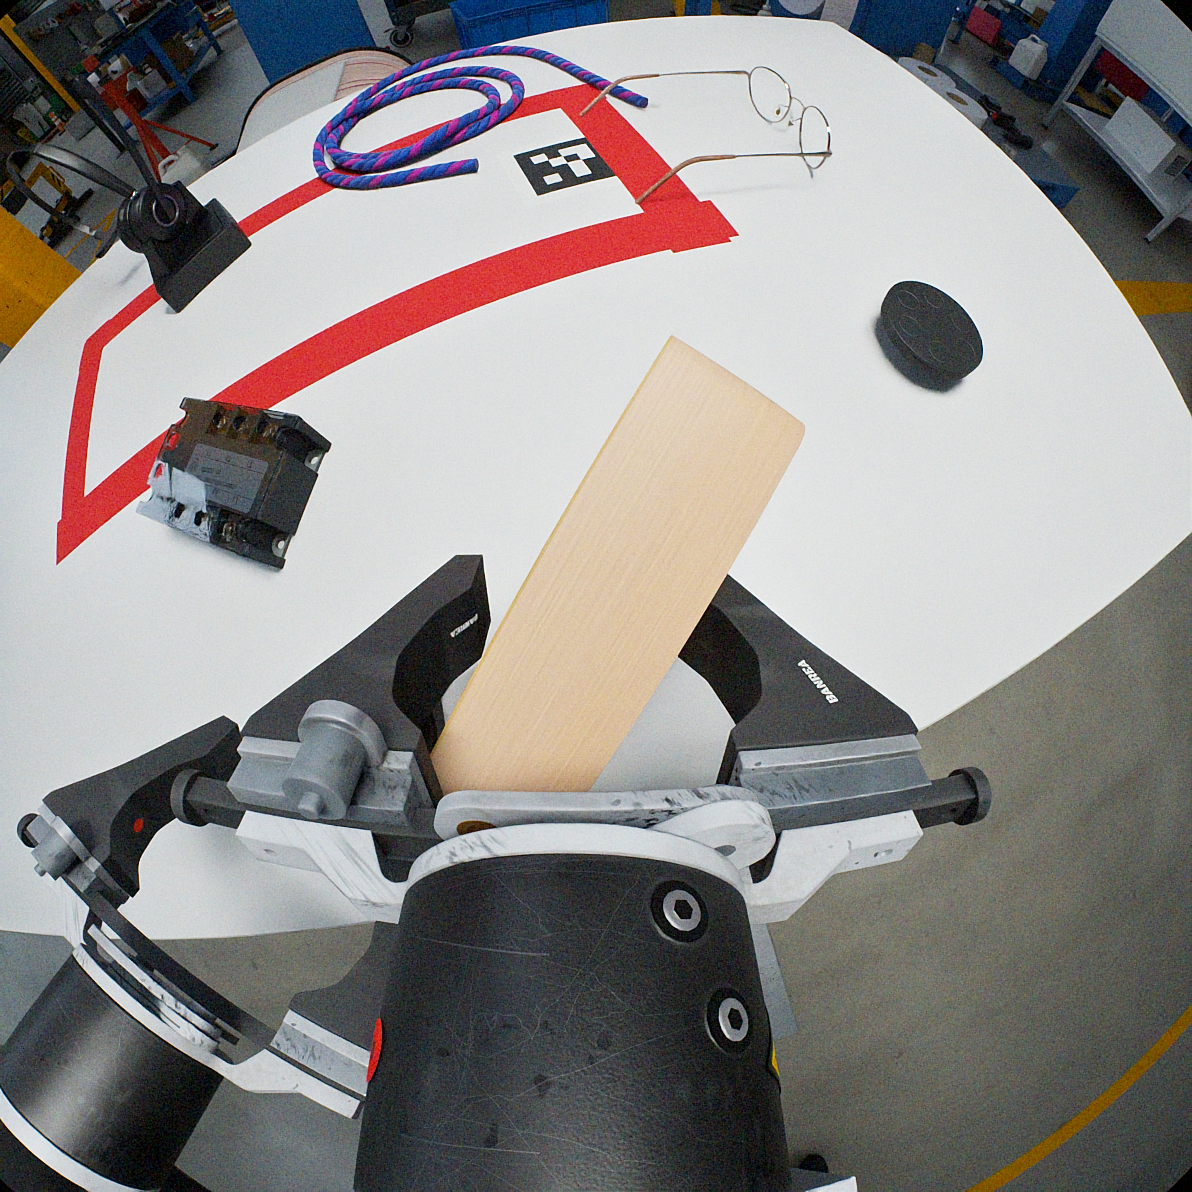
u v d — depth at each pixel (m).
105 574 0.245
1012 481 0.216
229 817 0.082
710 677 0.138
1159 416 0.214
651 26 0.309
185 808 0.079
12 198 0.982
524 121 0.280
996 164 0.258
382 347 0.249
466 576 0.141
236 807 0.080
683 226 0.251
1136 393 0.218
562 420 0.234
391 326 0.251
